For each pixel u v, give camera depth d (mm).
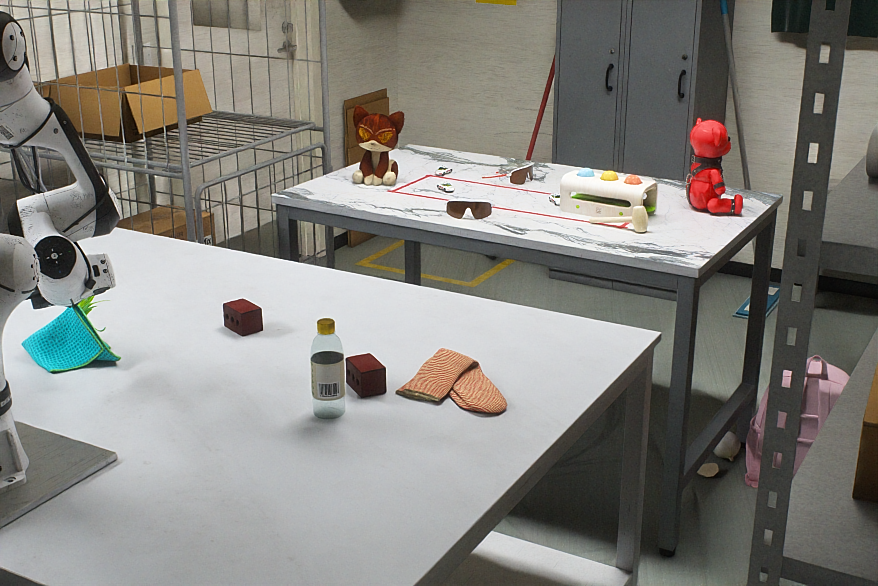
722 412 3269
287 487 1757
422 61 5504
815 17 1101
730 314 4590
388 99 5472
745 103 4784
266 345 2282
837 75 1107
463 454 1856
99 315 2437
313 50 4941
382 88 5499
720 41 4583
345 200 3221
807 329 1201
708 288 4876
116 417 1983
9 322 2400
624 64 4514
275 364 2195
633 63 4494
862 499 1410
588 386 2100
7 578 1557
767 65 4691
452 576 2492
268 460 1838
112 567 1556
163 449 1873
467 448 1875
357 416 1986
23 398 2054
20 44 1632
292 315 2436
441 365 2107
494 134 5429
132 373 2156
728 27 4419
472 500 1721
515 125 5358
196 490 1749
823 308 4652
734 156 4878
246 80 4739
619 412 3762
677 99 4450
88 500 1722
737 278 4995
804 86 1126
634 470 2423
